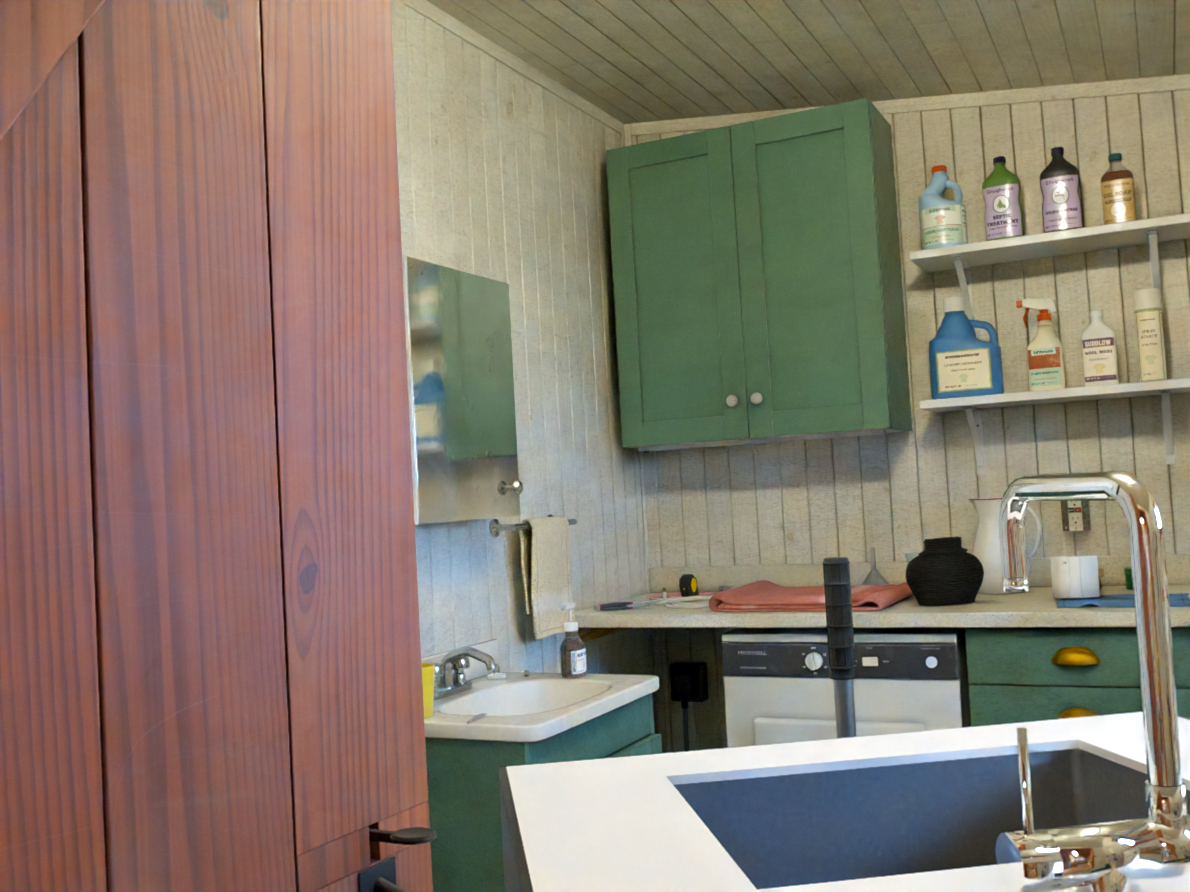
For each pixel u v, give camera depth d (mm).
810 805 1395
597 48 3091
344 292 788
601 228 3619
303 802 719
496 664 2751
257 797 686
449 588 2724
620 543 3580
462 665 2602
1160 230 2946
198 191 679
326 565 753
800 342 3243
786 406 3258
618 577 3554
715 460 3662
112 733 600
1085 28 2785
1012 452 3264
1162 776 882
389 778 793
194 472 661
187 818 639
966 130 3336
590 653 3346
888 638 2816
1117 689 2583
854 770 1404
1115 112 3160
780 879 1386
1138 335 2996
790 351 3255
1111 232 2939
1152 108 3118
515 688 2673
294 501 731
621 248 3487
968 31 2843
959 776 1420
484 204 2992
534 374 3166
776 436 3282
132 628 616
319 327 764
